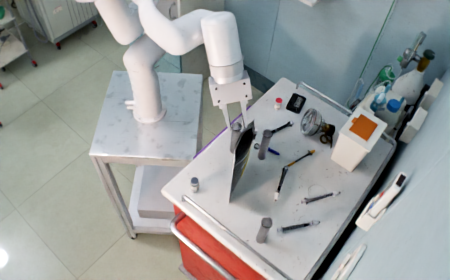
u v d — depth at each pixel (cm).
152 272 183.7
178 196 104.0
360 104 150.4
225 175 108.9
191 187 103.2
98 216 199.3
